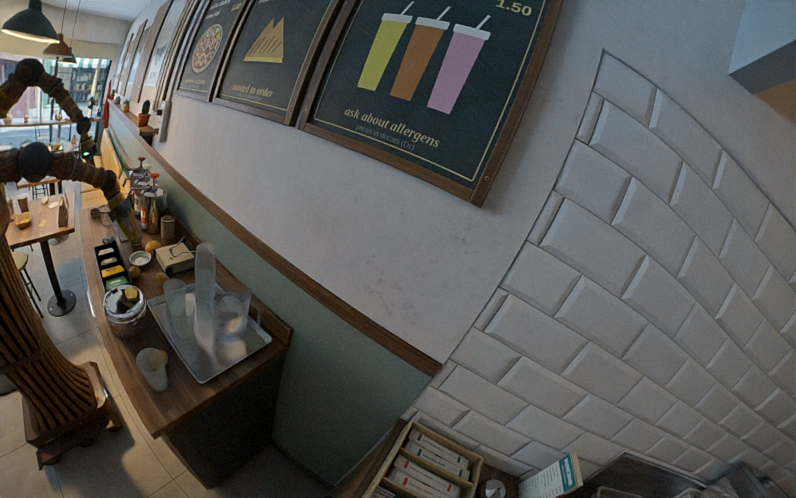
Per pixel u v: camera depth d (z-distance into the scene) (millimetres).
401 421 613
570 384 418
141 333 506
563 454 445
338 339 653
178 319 620
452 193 427
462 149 410
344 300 612
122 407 762
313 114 519
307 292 653
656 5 144
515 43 319
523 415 476
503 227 423
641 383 335
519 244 417
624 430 358
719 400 196
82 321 935
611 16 214
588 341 392
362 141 486
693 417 241
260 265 729
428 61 392
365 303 586
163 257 739
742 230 166
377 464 479
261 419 847
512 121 355
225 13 586
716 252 216
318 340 689
